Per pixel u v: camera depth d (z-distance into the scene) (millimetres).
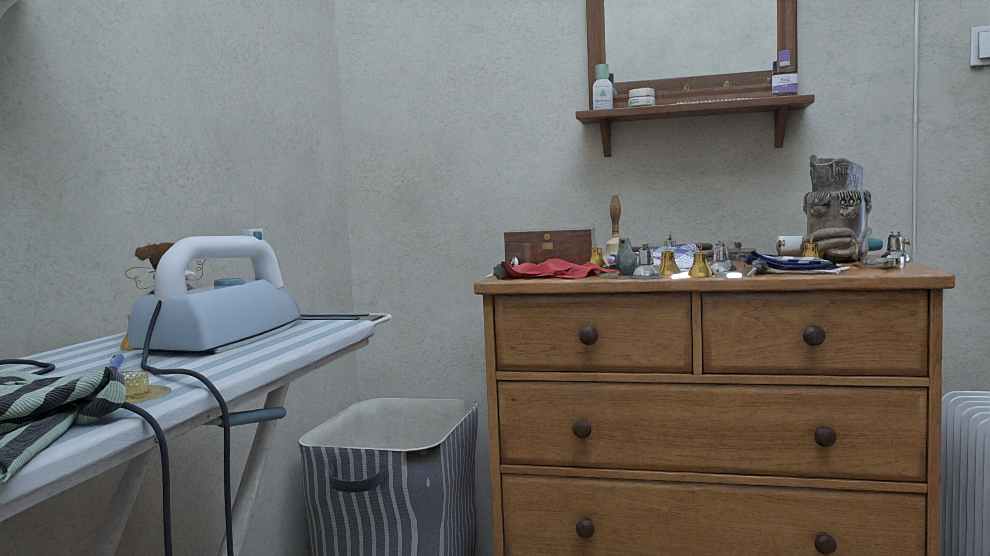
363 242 2029
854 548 1359
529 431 1485
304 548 1770
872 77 1690
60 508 1085
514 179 1911
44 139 1070
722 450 1398
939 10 1644
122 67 1222
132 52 1245
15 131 1023
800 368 1350
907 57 1669
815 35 1709
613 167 1848
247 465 981
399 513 1575
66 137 1108
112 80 1200
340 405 1969
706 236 1812
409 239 1996
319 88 1887
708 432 1401
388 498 1573
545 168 1889
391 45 1954
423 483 1561
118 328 1203
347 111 2002
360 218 2024
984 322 1685
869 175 1712
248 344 986
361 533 1604
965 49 1640
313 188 1847
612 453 1449
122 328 1211
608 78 1752
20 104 1032
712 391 1392
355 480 1586
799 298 1338
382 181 1998
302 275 1785
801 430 1360
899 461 1325
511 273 1498
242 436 1532
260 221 1612
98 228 1165
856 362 1326
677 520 1432
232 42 1524
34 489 539
